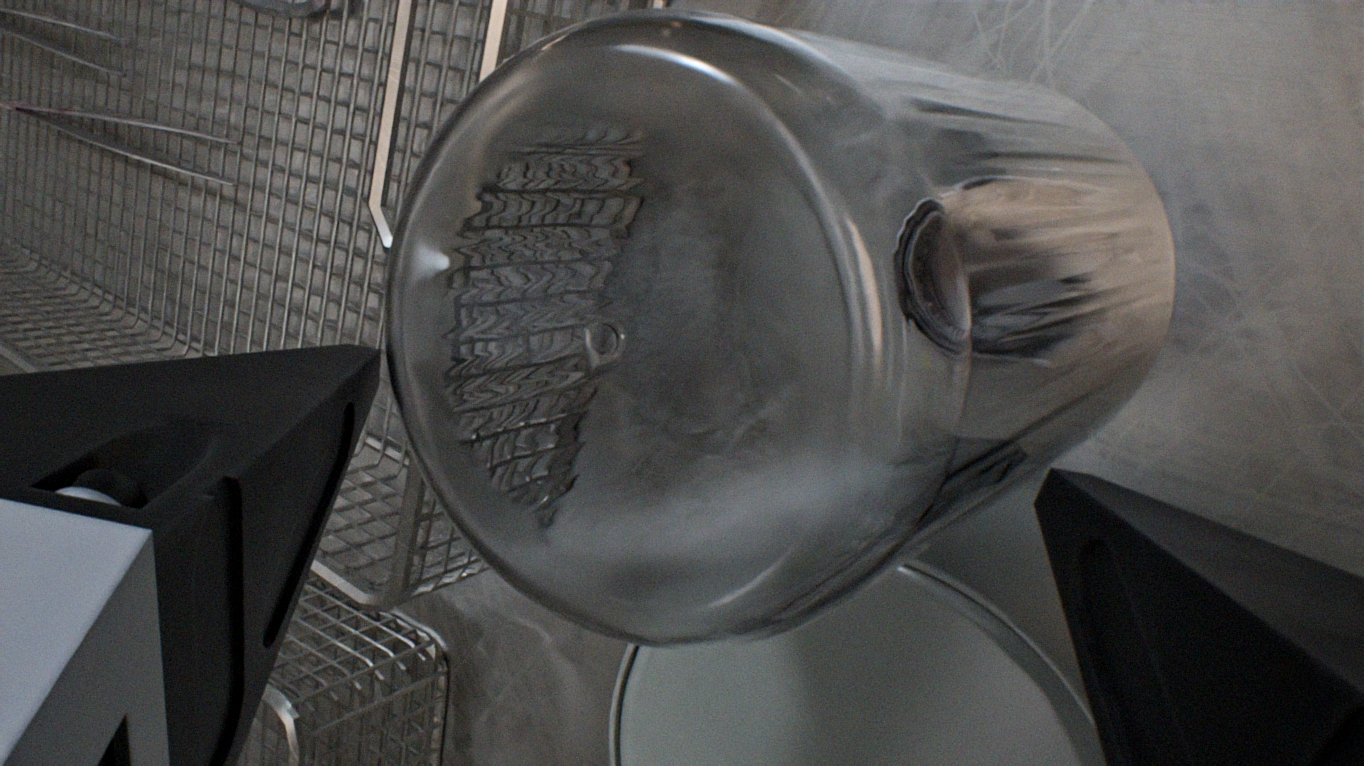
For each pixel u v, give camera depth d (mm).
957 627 157
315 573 250
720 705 181
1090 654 101
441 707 309
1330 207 166
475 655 301
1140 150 182
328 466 112
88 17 395
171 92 365
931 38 203
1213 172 176
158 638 67
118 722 62
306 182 324
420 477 225
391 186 304
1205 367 179
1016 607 154
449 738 312
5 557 60
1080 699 146
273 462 87
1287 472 173
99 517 67
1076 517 108
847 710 167
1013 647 152
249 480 81
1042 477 198
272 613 99
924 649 160
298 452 95
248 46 340
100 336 381
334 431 108
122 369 102
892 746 162
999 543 170
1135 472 188
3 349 348
